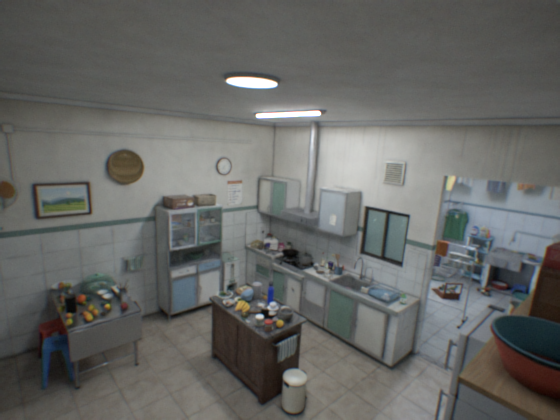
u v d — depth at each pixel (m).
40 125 3.721
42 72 2.196
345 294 4.479
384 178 4.468
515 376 0.871
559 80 1.630
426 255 4.157
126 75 2.137
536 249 6.465
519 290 6.751
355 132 4.756
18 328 3.960
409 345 4.362
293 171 5.797
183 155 4.945
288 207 5.609
